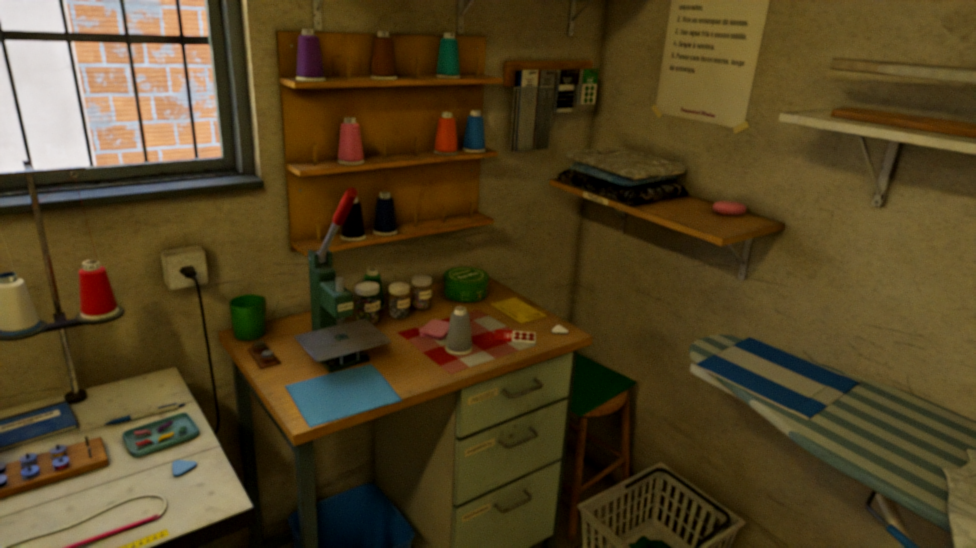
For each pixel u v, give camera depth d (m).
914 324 1.506
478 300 1.879
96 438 1.276
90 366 1.514
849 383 1.405
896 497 1.097
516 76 1.905
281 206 1.650
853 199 1.562
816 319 1.688
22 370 1.437
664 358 2.121
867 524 1.683
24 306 1.245
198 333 1.634
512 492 1.756
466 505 1.662
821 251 1.645
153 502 1.149
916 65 1.265
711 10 1.768
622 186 1.814
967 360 1.437
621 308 2.235
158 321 1.568
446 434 1.611
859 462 1.162
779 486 1.866
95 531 1.085
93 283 1.298
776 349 1.535
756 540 1.964
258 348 1.538
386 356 1.567
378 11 1.632
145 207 1.469
